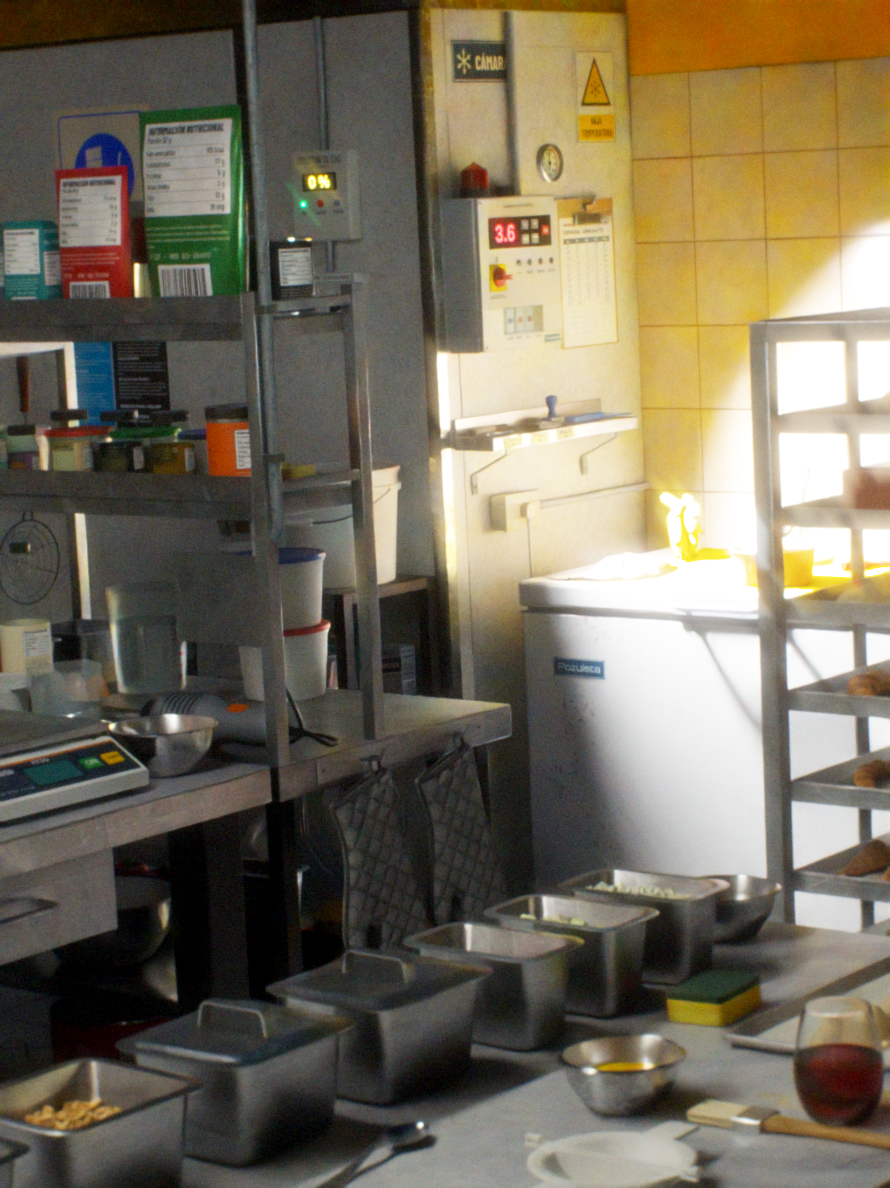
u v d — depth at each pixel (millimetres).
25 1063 5100
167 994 4716
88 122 7020
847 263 6682
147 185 4478
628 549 7080
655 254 7004
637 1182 2421
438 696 6572
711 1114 2650
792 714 6097
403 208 6466
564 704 6464
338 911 4963
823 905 6113
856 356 3612
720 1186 2489
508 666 6724
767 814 3498
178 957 4441
